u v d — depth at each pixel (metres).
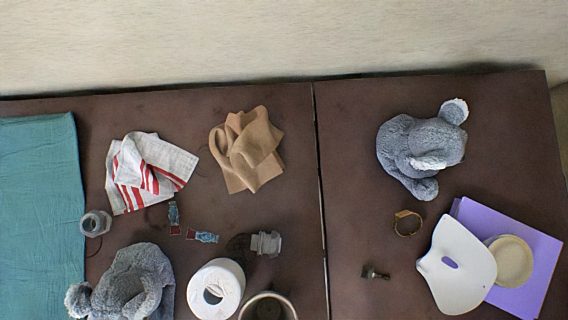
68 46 0.633
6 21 0.536
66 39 0.606
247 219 0.781
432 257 0.736
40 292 0.757
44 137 0.803
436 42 0.715
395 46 0.724
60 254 0.766
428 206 0.782
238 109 0.816
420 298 0.755
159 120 0.813
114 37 0.611
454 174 0.792
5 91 0.841
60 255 0.766
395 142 0.727
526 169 0.794
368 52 0.748
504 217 0.751
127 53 0.679
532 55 0.815
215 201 0.787
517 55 0.810
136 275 0.663
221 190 0.790
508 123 0.808
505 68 0.897
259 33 0.633
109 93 0.908
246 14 0.565
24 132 0.805
